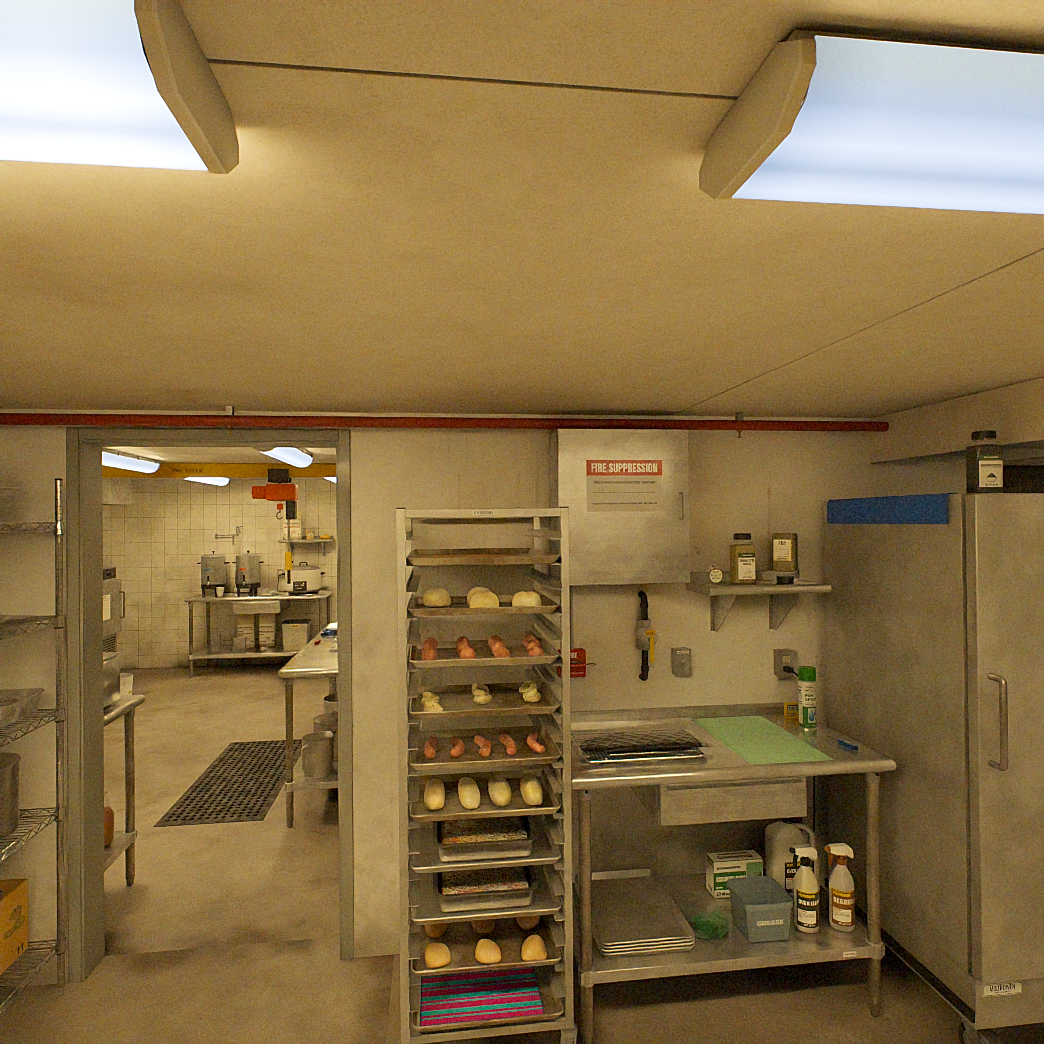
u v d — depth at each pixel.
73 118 0.610
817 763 2.291
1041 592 2.075
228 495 8.338
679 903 2.604
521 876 2.209
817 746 2.457
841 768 2.290
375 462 2.715
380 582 2.714
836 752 2.392
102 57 0.545
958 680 2.122
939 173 0.721
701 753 2.342
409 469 2.732
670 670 2.859
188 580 8.272
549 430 2.804
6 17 0.522
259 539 8.379
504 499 2.778
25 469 2.555
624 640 2.836
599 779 2.190
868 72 0.605
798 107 0.620
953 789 2.146
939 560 2.197
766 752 2.396
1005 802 2.054
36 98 0.581
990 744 2.050
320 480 8.475
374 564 2.712
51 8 0.521
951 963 2.161
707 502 2.886
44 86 0.565
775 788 2.266
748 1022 2.325
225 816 3.984
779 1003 2.415
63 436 2.572
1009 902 2.053
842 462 2.963
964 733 2.101
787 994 2.460
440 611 2.039
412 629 2.290
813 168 0.709
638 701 2.841
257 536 8.376
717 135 0.759
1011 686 2.060
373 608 2.710
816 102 0.615
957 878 2.133
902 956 2.371
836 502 2.745
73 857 2.557
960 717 2.115
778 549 2.755
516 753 2.179
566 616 2.096
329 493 8.487
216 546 8.315
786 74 0.610
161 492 8.242
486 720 2.762
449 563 2.035
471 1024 2.026
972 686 2.069
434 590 2.249
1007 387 2.262
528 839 2.099
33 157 0.673
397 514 2.035
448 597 2.256
